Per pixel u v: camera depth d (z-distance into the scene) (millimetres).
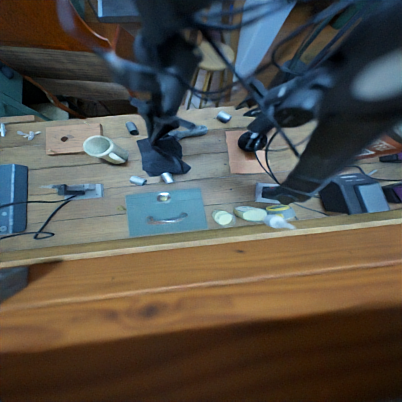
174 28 133
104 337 116
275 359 90
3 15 400
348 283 148
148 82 144
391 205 370
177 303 144
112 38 480
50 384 89
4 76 657
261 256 220
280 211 300
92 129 382
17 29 435
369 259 185
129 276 201
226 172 381
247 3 939
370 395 72
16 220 330
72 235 348
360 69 69
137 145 392
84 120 404
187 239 296
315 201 370
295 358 90
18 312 153
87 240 346
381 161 386
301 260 199
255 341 102
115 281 192
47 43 472
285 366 86
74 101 1282
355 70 70
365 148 110
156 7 114
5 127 397
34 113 769
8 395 86
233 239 284
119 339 113
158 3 111
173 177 377
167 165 365
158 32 129
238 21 741
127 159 384
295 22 1635
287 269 181
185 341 107
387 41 58
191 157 388
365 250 208
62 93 732
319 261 192
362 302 124
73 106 1132
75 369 96
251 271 185
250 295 145
